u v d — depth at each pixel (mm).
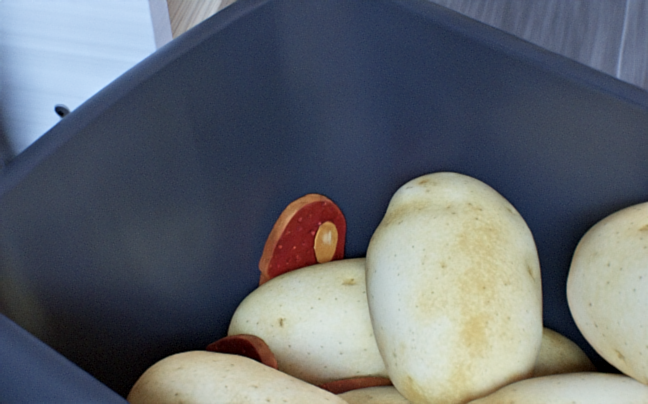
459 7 743
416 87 436
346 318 437
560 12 736
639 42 713
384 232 412
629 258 345
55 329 395
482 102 419
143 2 481
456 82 422
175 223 431
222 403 345
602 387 355
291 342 434
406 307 390
